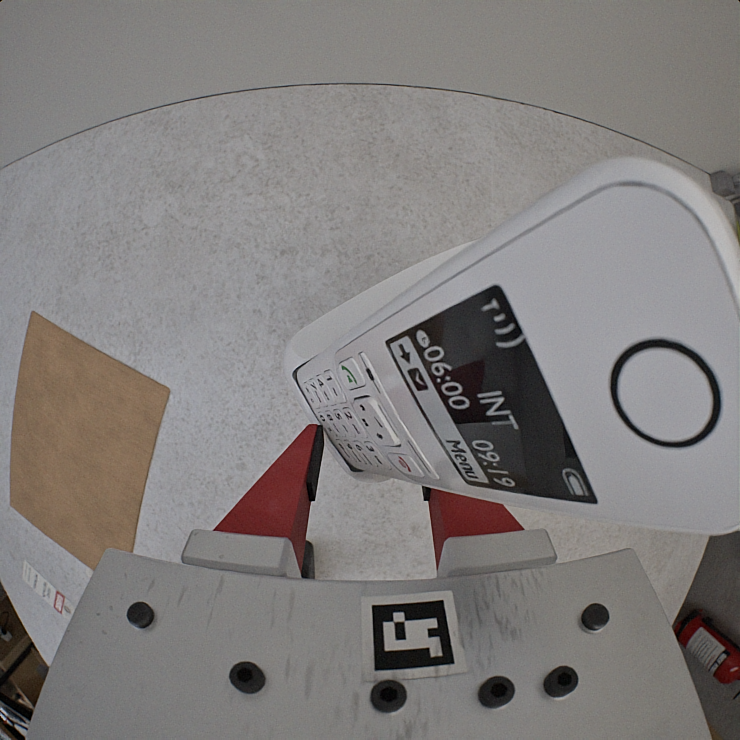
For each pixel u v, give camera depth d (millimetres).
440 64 312
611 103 316
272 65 307
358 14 233
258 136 360
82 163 343
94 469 393
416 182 378
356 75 340
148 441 392
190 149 356
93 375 379
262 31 246
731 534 823
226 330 386
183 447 398
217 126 355
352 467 162
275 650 52
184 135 353
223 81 323
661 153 386
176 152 355
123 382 383
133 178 355
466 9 216
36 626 422
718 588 806
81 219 355
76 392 380
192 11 193
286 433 402
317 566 424
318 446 131
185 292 378
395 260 388
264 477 112
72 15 131
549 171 383
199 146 357
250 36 251
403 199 380
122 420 388
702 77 190
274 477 112
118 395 384
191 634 53
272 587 64
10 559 402
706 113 248
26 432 380
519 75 311
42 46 148
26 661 862
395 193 379
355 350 88
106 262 365
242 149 361
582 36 214
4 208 336
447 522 94
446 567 81
